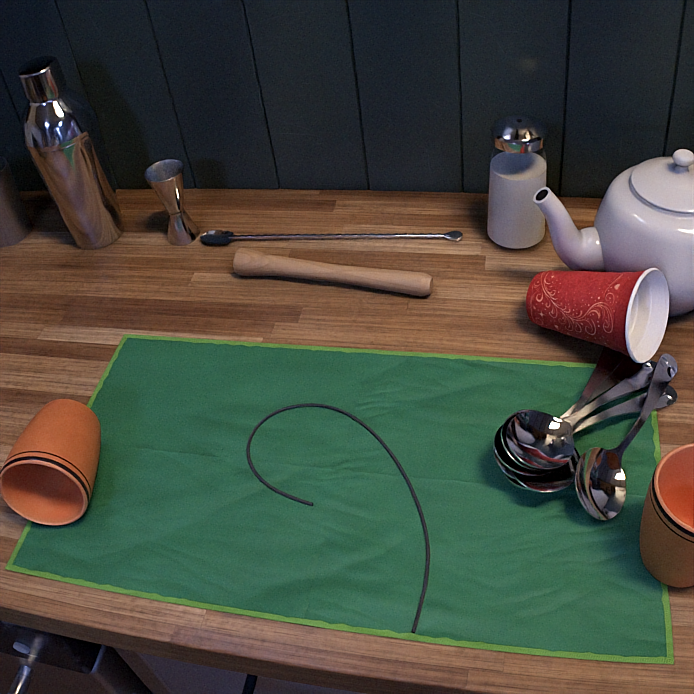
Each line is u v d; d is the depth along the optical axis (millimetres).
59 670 719
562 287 652
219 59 804
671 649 478
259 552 574
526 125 701
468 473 601
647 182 635
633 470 581
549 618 508
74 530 607
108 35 806
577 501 570
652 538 483
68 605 559
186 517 604
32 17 805
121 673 751
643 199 631
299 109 830
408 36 744
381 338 719
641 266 639
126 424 681
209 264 830
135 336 762
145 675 731
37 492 620
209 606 547
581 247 679
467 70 757
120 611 552
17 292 841
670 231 615
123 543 593
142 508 615
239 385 698
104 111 881
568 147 794
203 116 861
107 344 760
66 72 851
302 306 763
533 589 525
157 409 689
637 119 752
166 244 866
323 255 816
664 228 617
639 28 683
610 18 684
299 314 756
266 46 783
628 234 638
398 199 871
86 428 616
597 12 682
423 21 729
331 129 841
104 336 769
